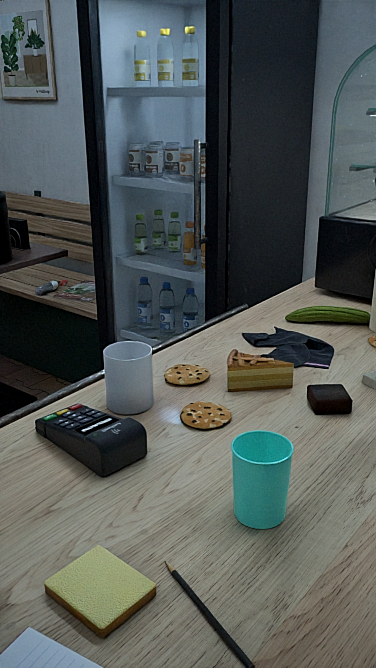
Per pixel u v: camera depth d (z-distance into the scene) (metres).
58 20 3.013
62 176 3.329
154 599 0.656
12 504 0.807
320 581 0.678
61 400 1.073
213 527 0.762
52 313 3.078
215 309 2.112
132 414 1.022
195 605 0.648
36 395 3.033
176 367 1.168
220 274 2.075
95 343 2.936
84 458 0.878
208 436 0.959
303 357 1.217
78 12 2.098
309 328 1.380
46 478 0.860
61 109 3.182
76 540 0.742
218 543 0.736
